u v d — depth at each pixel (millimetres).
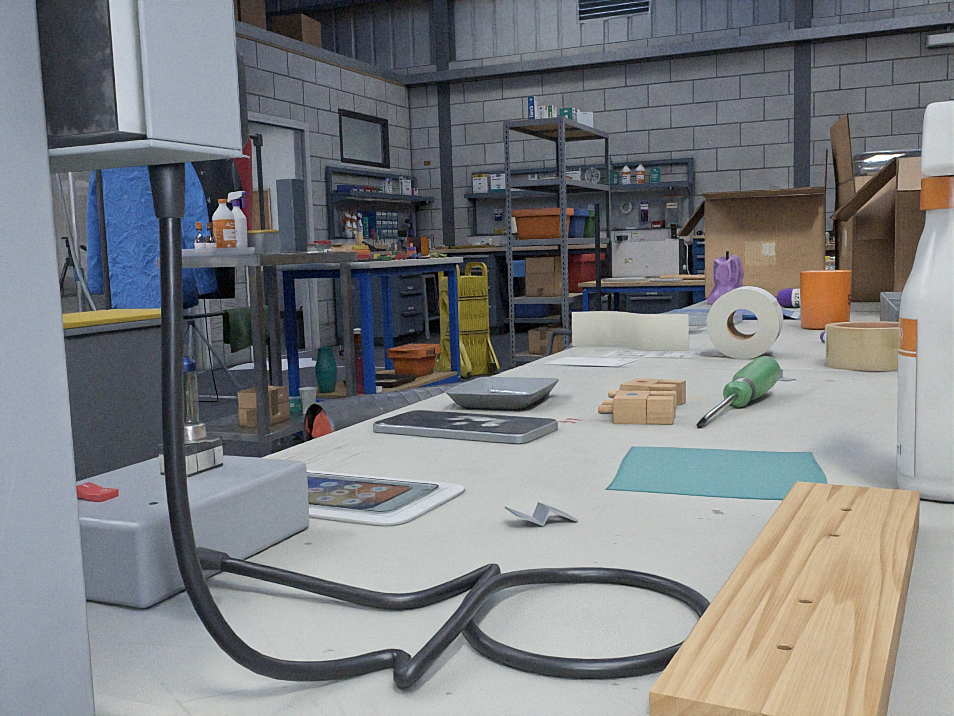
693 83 9279
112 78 244
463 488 593
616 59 9446
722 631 323
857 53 8666
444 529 516
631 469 637
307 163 8681
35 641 244
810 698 274
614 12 9709
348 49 10960
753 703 272
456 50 10431
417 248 4934
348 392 4264
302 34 9574
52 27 250
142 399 3066
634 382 889
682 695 278
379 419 862
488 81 10116
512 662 340
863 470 615
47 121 255
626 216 9644
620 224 9679
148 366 3082
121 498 451
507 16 10153
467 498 579
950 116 509
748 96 9086
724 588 363
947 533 480
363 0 10622
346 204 9249
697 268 9068
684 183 9160
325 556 477
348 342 4233
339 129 9202
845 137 2193
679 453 680
